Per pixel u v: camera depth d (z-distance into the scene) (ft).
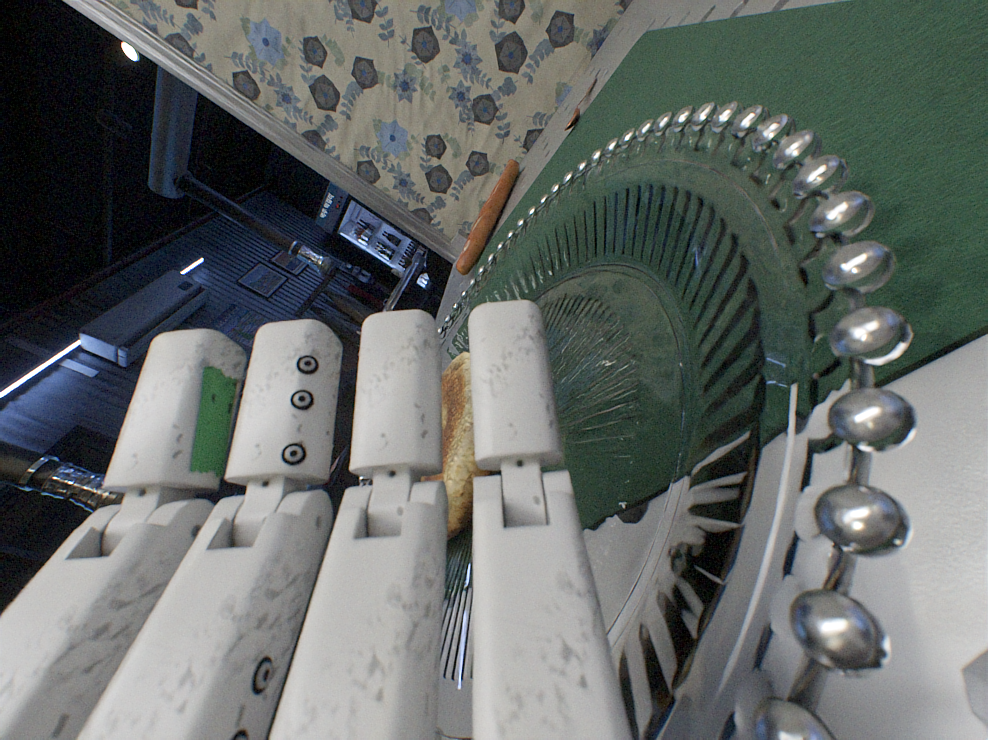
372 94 2.035
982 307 0.226
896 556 0.212
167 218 12.359
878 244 0.186
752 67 0.574
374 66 1.956
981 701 0.178
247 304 12.941
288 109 2.102
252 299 13.155
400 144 2.183
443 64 1.935
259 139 15.095
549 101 2.010
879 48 0.386
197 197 9.476
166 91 7.935
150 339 9.969
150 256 11.871
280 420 0.200
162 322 10.411
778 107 0.477
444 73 1.959
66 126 7.660
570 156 1.256
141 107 9.102
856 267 0.187
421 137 2.154
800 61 0.484
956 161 0.276
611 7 1.761
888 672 0.194
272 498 0.191
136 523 0.179
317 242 17.246
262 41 1.915
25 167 7.308
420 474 0.215
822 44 0.464
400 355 0.212
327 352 0.227
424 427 0.197
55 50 6.732
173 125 8.389
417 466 0.196
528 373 0.203
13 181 7.274
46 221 7.768
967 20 0.320
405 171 2.276
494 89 1.990
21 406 7.954
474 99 2.024
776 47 0.546
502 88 1.986
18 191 7.465
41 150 7.031
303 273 15.423
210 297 12.253
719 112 0.359
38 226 8.197
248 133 14.115
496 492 0.183
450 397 0.660
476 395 0.204
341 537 0.166
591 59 1.888
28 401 8.093
